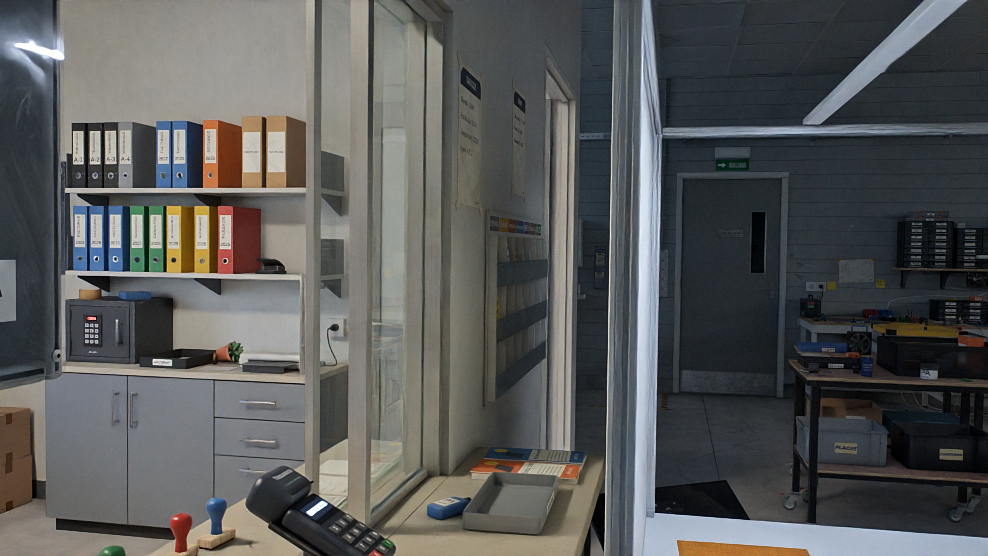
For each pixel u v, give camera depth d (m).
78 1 4.380
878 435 4.003
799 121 7.798
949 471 3.941
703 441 6.068
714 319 8.011
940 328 4.579
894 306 7.684
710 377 8.035
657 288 2.064
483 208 1.982
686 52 6.962
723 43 6.648
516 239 2.354
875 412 4.631
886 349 4.151
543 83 2.851
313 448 1.346
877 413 4.629
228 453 3.794
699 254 8.019
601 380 8.247
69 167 4.111
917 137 7.599
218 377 3.779
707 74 7.835
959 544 1.903
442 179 1.680
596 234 8.210
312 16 1.319
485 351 2.013
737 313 7.966
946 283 7.590
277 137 3.872
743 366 7.971
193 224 4.074
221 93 4.234
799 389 4.438
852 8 5.613
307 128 1.327
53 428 3.973
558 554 1.276
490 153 2.046
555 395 3.836
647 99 1.555
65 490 3.971
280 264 4.020
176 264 3.984
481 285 1.977
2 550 3.765
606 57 7.188
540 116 2.801
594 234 8.214
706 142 7.972
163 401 3.851
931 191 7.590
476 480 1.673
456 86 1.714
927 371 3.827
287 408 3.729
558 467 1.723
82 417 3.940
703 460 5.523
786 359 7.890
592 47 6.833
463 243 1.798
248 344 4.249
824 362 4.178
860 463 4.024
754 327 7.939
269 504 1.031
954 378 3.903
